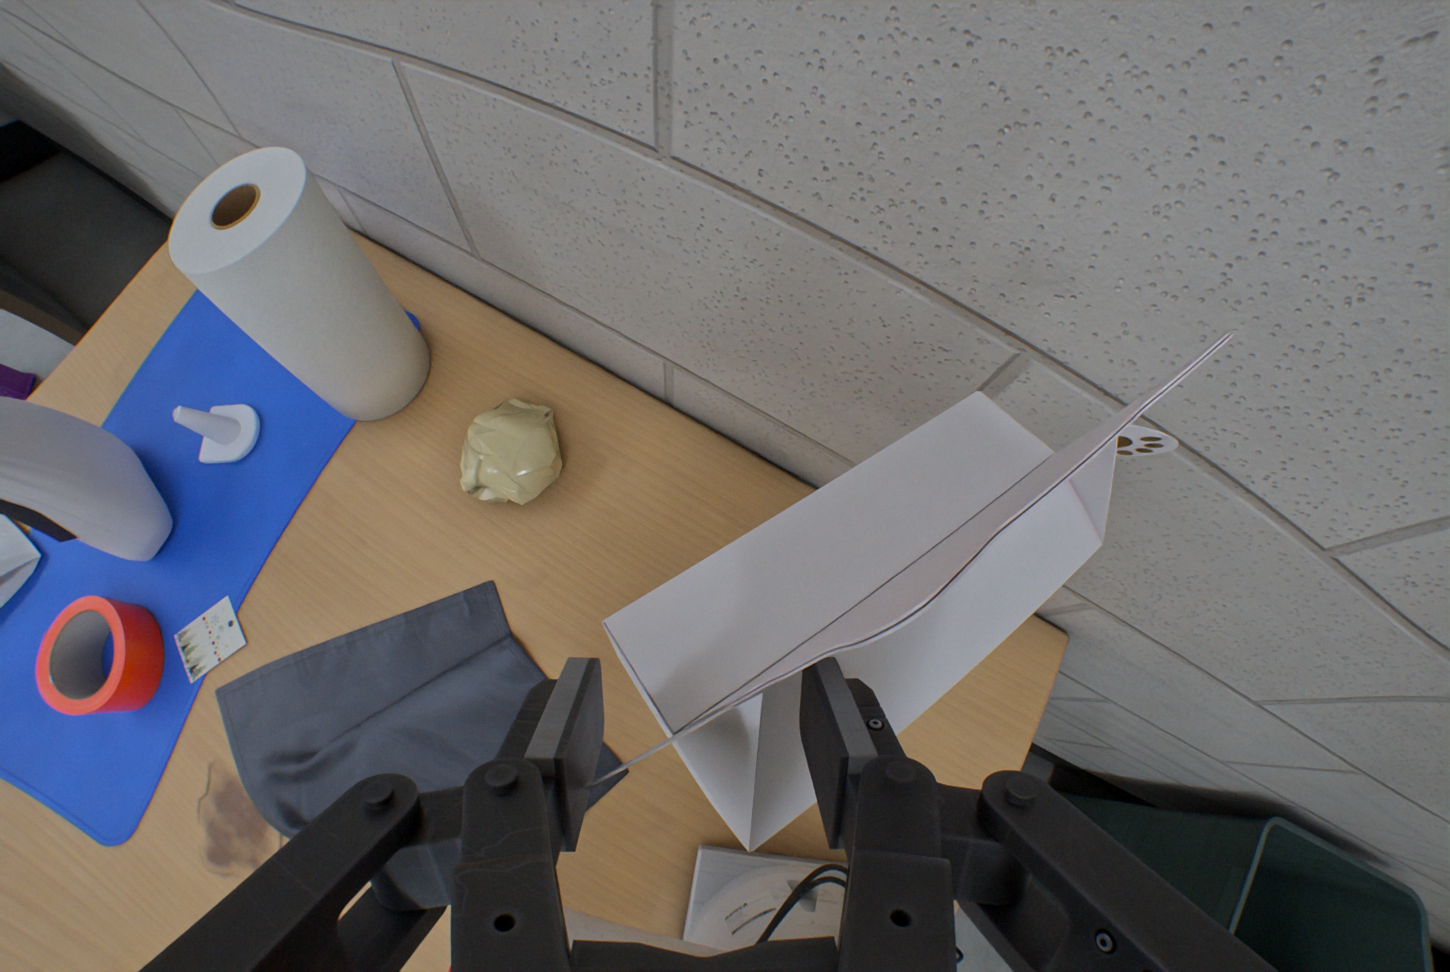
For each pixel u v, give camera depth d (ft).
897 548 0.547
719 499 1.642
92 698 1.071
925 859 0.206
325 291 1.116
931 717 1.513
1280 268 0.496
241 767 1.236
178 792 1.176
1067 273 0.673
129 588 1.319
